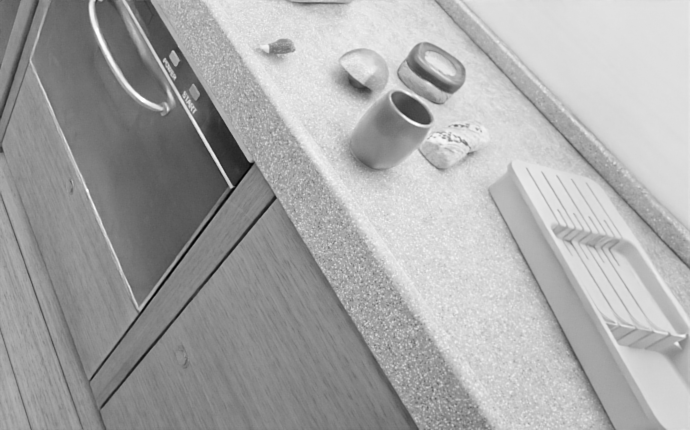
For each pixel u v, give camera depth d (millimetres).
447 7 1368
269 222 989
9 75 1806
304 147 900
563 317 864
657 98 1086
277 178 946
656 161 1094
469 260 892
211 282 1121
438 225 918
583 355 831
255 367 1041
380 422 842
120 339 1412
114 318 1422
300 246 939
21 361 1614
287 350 977
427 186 967
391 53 1187
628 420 768
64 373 1631
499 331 824
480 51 1311
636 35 1105
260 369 1031
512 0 1272
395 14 1292
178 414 1238
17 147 1822
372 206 897
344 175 920
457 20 1352
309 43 1115
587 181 1016
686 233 1057
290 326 968
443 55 1142
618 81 1132
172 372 1244
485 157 1069
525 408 757
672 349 878
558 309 872
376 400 845
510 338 822
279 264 978
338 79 1073
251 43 1056
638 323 863
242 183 1034
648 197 1095
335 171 919
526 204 945
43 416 1547
